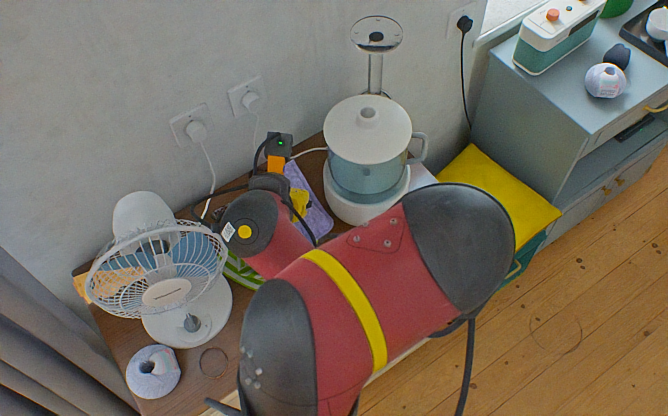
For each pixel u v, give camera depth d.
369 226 0.448
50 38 0.874
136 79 1.019
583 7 1.503
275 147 0.973
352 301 0.399
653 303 2.047
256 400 0.426
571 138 1.548
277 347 0.391
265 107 1.275
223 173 1.353
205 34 1.038
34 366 1.103
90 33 0.906
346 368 0.400
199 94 1.133
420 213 0.442
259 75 1.186
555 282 2.099
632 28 1.643
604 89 1.476
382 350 0.411
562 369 1.937
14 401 1.211
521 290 2.087
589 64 1.585
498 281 0.457
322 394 0.403
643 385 1.902
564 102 1.518
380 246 0.426
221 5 1.014
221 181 1.370
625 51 1.533
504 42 1.638
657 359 1.945
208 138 1.237
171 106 1.112
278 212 0.833
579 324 2.015
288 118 1.350
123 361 1.133
